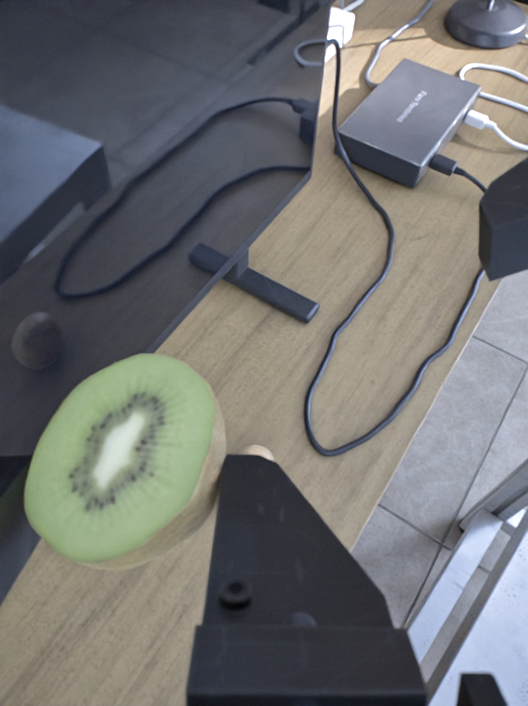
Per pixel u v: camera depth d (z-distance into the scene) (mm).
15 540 148
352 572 113
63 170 282
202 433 146
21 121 246
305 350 543
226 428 500
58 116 262
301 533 125
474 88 698
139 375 161
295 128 488
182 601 426
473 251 611
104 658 406
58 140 269
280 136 471
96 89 274
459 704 89
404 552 994
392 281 588
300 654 85
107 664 404
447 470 1073
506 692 475
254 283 569
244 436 496
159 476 142
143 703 392
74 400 163
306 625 92
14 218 270
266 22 371
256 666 83
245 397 516
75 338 361
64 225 302
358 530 455
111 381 163
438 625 807
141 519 138
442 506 1037
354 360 538
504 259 157
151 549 139
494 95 754
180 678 400
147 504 139
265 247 610
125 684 398
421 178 656
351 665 83
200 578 435
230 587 104
